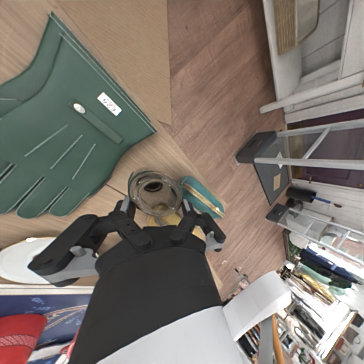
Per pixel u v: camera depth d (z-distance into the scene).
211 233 0.135
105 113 0.161
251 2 0.742
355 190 1.461
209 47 0.716
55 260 0.072
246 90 0.954
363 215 1.674
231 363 0.050
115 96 0.159
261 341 0.085
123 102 0.165
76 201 0.185
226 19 0.707
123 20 0.513
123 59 0.554
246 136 1.138
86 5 0.455
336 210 1.935
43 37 0.123
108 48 0.520
